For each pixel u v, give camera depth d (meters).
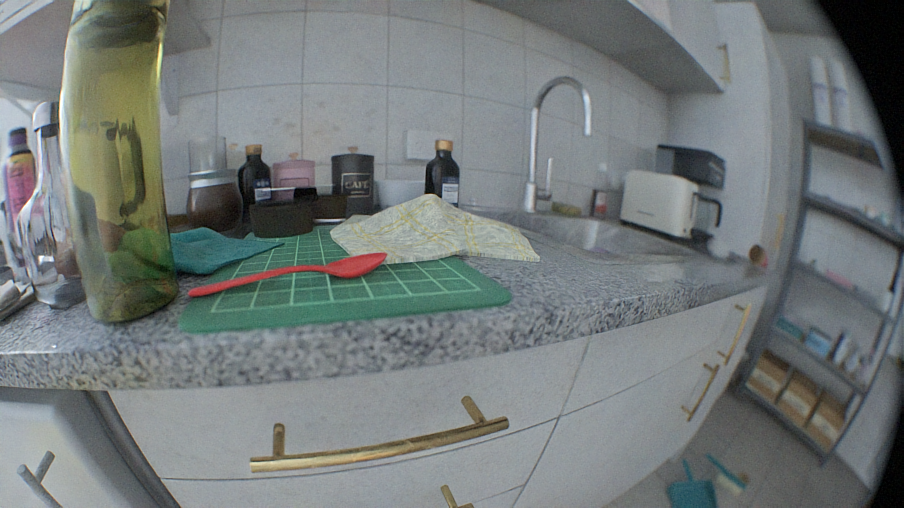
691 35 0.388
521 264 0.288
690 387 0.489
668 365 0.382
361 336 0.165
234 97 0.558
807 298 0.720
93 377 0.134
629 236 0.649
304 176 0.546
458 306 0.187
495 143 0.743
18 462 0.140
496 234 0.349
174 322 0.165
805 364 0.713
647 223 0.689
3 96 0.211
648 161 0.883
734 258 0.502
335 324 0.170
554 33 0.625
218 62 0.510
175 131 0.550
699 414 0.671
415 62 0.614
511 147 0.756
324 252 0.299
